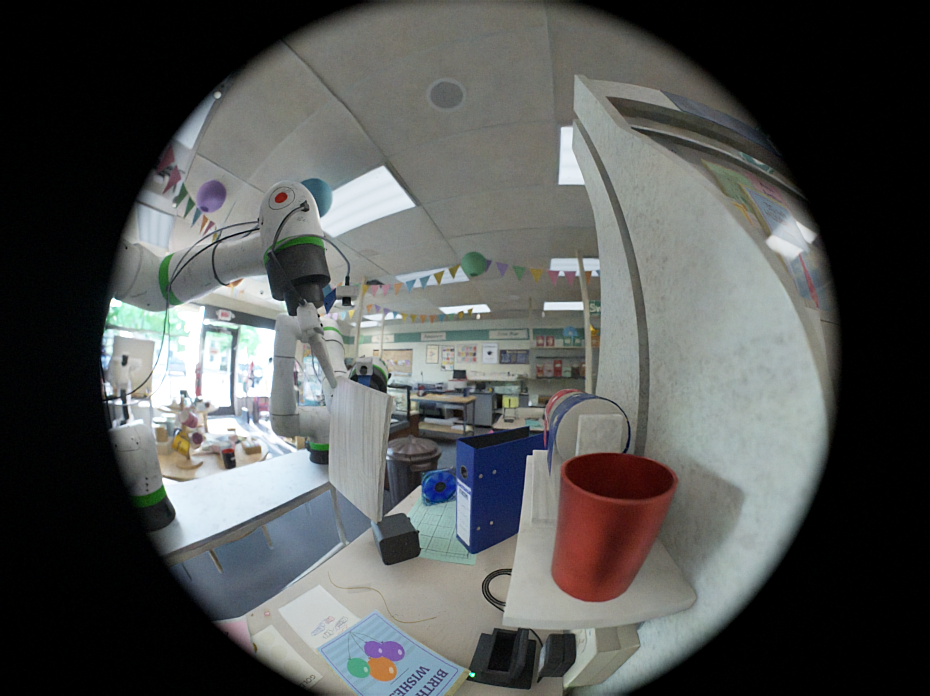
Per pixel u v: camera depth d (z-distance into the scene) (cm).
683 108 9.5
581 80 14.0
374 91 57.7
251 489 40.6
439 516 53.2
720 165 11.9
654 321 16.5
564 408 20.3
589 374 216.4
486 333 602.2
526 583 9.4
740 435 5.7
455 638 16.0
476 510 38.9
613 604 6.0
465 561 35.5
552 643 9.2
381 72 46.2
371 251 246.9
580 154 27.5
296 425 68.7
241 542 65.0
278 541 85.3
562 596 7.8
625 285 22.6
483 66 48.8
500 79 56.5
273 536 87.5
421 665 9.8
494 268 303.1
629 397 22.3
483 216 188.9
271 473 54.5
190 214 76.2
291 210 20.3
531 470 29.0
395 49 34.2
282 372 66.0
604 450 15.5
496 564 34.6
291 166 93.6
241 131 43.0
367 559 32.1
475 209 178.7
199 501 22.5
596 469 13.5
